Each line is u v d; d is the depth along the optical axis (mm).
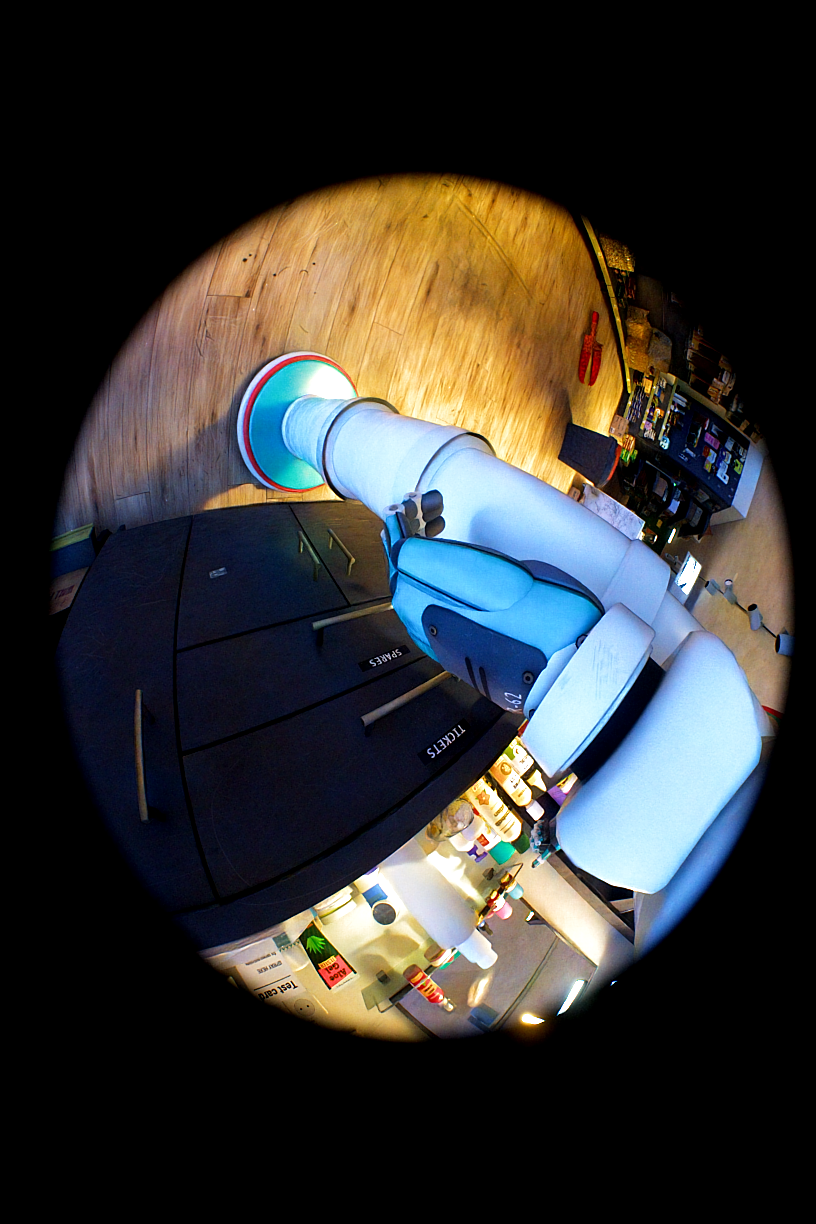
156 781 125
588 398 1645
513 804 643
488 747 284
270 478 564
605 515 2479
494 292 655
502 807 461
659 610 110
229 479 582
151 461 365
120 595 229
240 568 402
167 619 257
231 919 75
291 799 188
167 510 472
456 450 209
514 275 615
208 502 566
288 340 453
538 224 393
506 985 242
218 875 104
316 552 530
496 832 442
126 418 241
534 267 603
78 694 99
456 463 200
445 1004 190
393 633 414
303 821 177
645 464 3037
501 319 771
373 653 368
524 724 423
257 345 407
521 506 162
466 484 189
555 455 1803
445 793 228
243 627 314
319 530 605
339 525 661
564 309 870
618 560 123
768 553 731
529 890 499
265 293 315
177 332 223
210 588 338
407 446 222
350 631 386
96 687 127
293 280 332
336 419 304
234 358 387
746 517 1258
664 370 1305
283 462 563
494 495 174
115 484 296
